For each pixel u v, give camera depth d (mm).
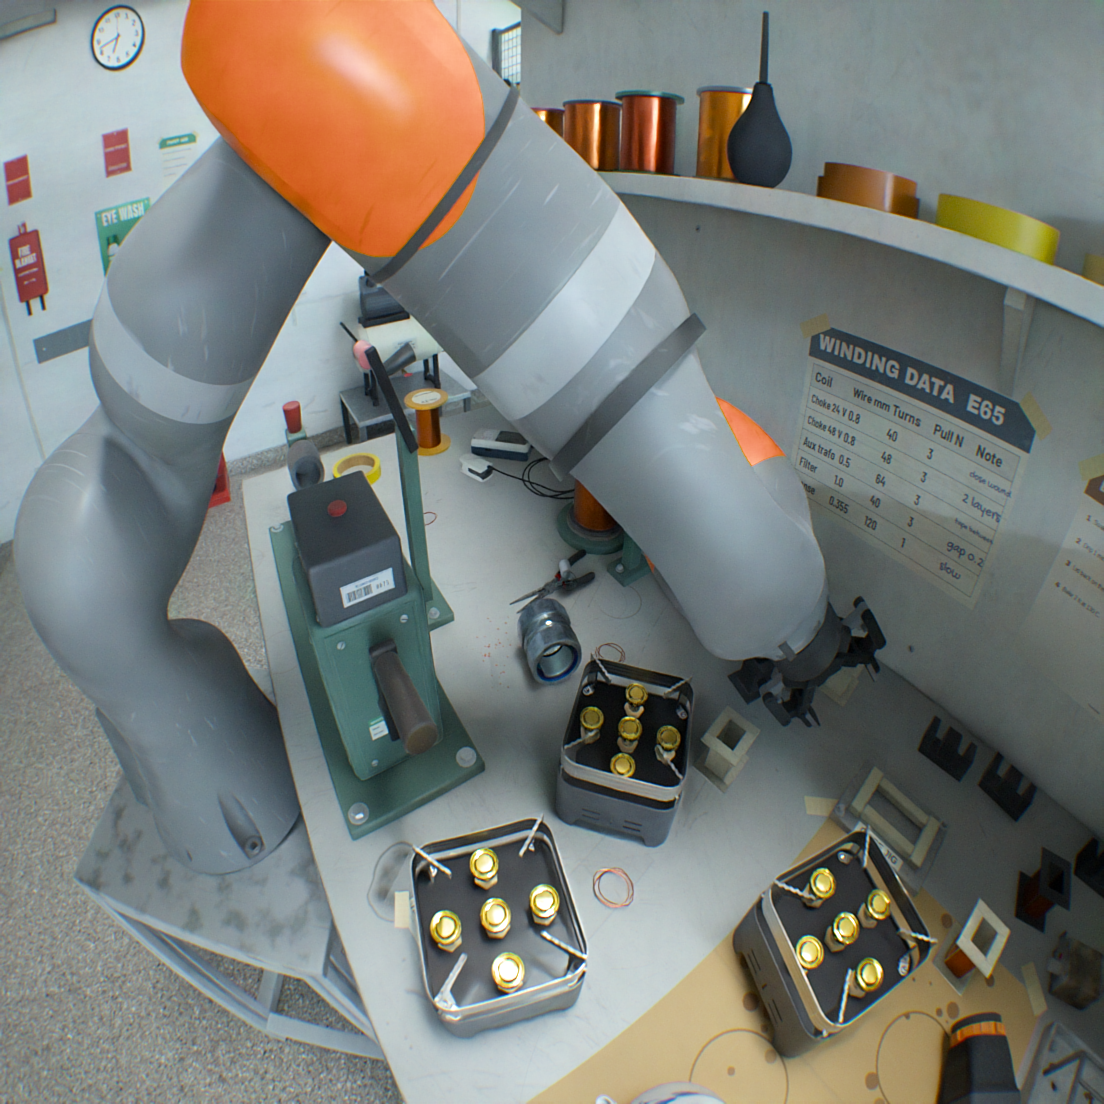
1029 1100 135
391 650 359
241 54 153
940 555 474
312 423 3008
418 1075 253
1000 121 310
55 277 1808
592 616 658
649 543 293
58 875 890
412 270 233
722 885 373
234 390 312
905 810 384
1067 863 259
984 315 382
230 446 2735
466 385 3571
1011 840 333
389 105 179
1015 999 212
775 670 572
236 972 863
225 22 147
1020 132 296
